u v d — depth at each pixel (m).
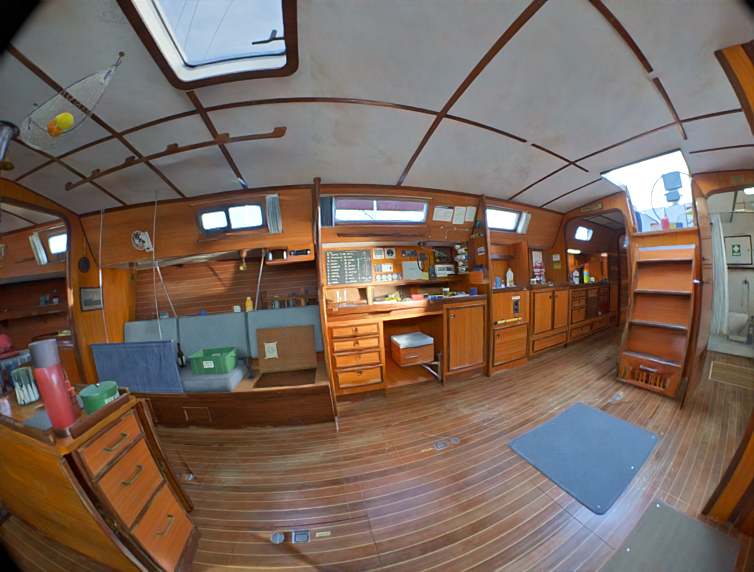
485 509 0.745
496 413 1.528
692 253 0.962
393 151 1.346
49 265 0.699
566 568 0.354
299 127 0.998
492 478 0.926
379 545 0.620
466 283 2.486
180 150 0.801
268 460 1.104
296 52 0.526
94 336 1.003
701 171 0.752
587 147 1.092
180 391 1.216
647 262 1.445
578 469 0.803
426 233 2.149
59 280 1.000
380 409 1.764
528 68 0.600
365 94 0.838
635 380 1.336
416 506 0.821
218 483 0.834
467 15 0.406
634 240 1.615
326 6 0.364
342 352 1.796
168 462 0.514
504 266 2.581
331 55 0.582
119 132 0.505
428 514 0.768
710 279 0.808
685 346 0.930
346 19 0.428
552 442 1.072
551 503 0.671
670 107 0.441
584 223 2.674
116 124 0.452
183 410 1.227
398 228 2.044
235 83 0.594
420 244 2.215
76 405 0.259
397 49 0.582
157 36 0.230
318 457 1.182
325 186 1.652
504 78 0.691
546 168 1.493
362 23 0.452
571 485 0.724
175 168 0.976
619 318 3.085
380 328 1.873
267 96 0.731
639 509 0.422
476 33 0.479
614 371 1.705
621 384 1.445
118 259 1.179
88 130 0.360
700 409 0.699
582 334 2.701
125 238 1.150
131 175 0.824
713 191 0.705
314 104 0.857
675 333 1.100
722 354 1.075
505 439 1.217
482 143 1.259
